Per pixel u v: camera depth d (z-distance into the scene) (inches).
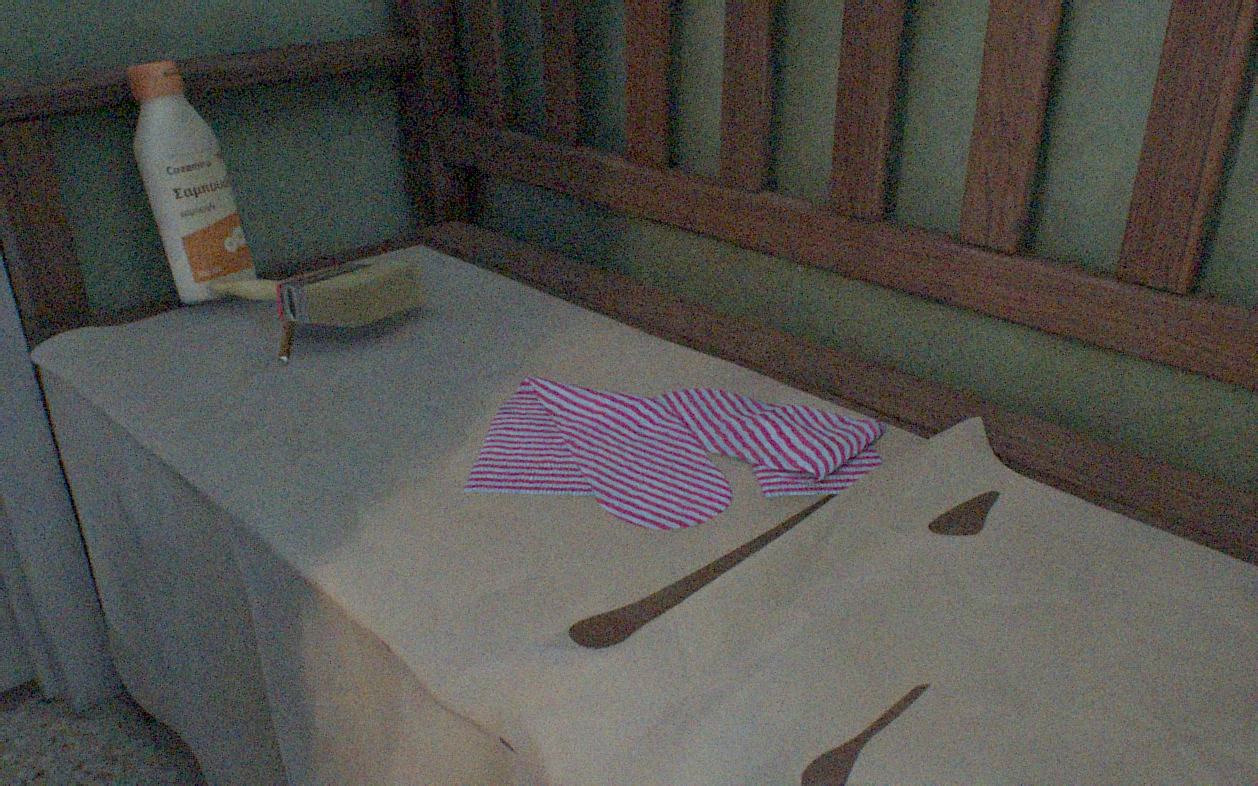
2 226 35.99
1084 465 27.79
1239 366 25.23
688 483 26.90
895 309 33.86
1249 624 21.97
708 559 24.14
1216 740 19.10
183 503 28.87
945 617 22.07
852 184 31.51
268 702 31.36
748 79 33.02
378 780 25.84
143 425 29.91
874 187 31.00
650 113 36.42
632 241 41.60
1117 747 18.96
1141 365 28.83
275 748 32.27
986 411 30.54
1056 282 27.77
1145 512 26.04
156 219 36.18
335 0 43.39
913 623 21.64
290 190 44.57
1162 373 28.49
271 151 43.47
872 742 19.12
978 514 25.75
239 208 43.28
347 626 23.51
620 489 26.65
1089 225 28.63
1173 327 26.02
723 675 19.94
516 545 24.66
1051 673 20.67
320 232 46.13
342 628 23.84
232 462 27.84
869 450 28.29
